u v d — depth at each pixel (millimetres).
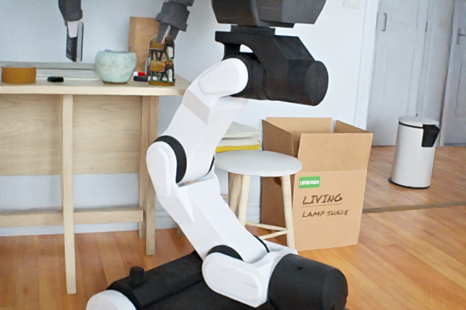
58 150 2260
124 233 2471
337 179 2480
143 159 2363
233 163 2034
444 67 5051
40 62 2109
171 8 1667
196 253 1851
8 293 1805
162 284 1602
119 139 2362
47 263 2076
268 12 1341
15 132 2168
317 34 2711
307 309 1415
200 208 1580
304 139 2345
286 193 2169
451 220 3079
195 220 1596
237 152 2210
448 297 2135
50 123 2222
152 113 2151
